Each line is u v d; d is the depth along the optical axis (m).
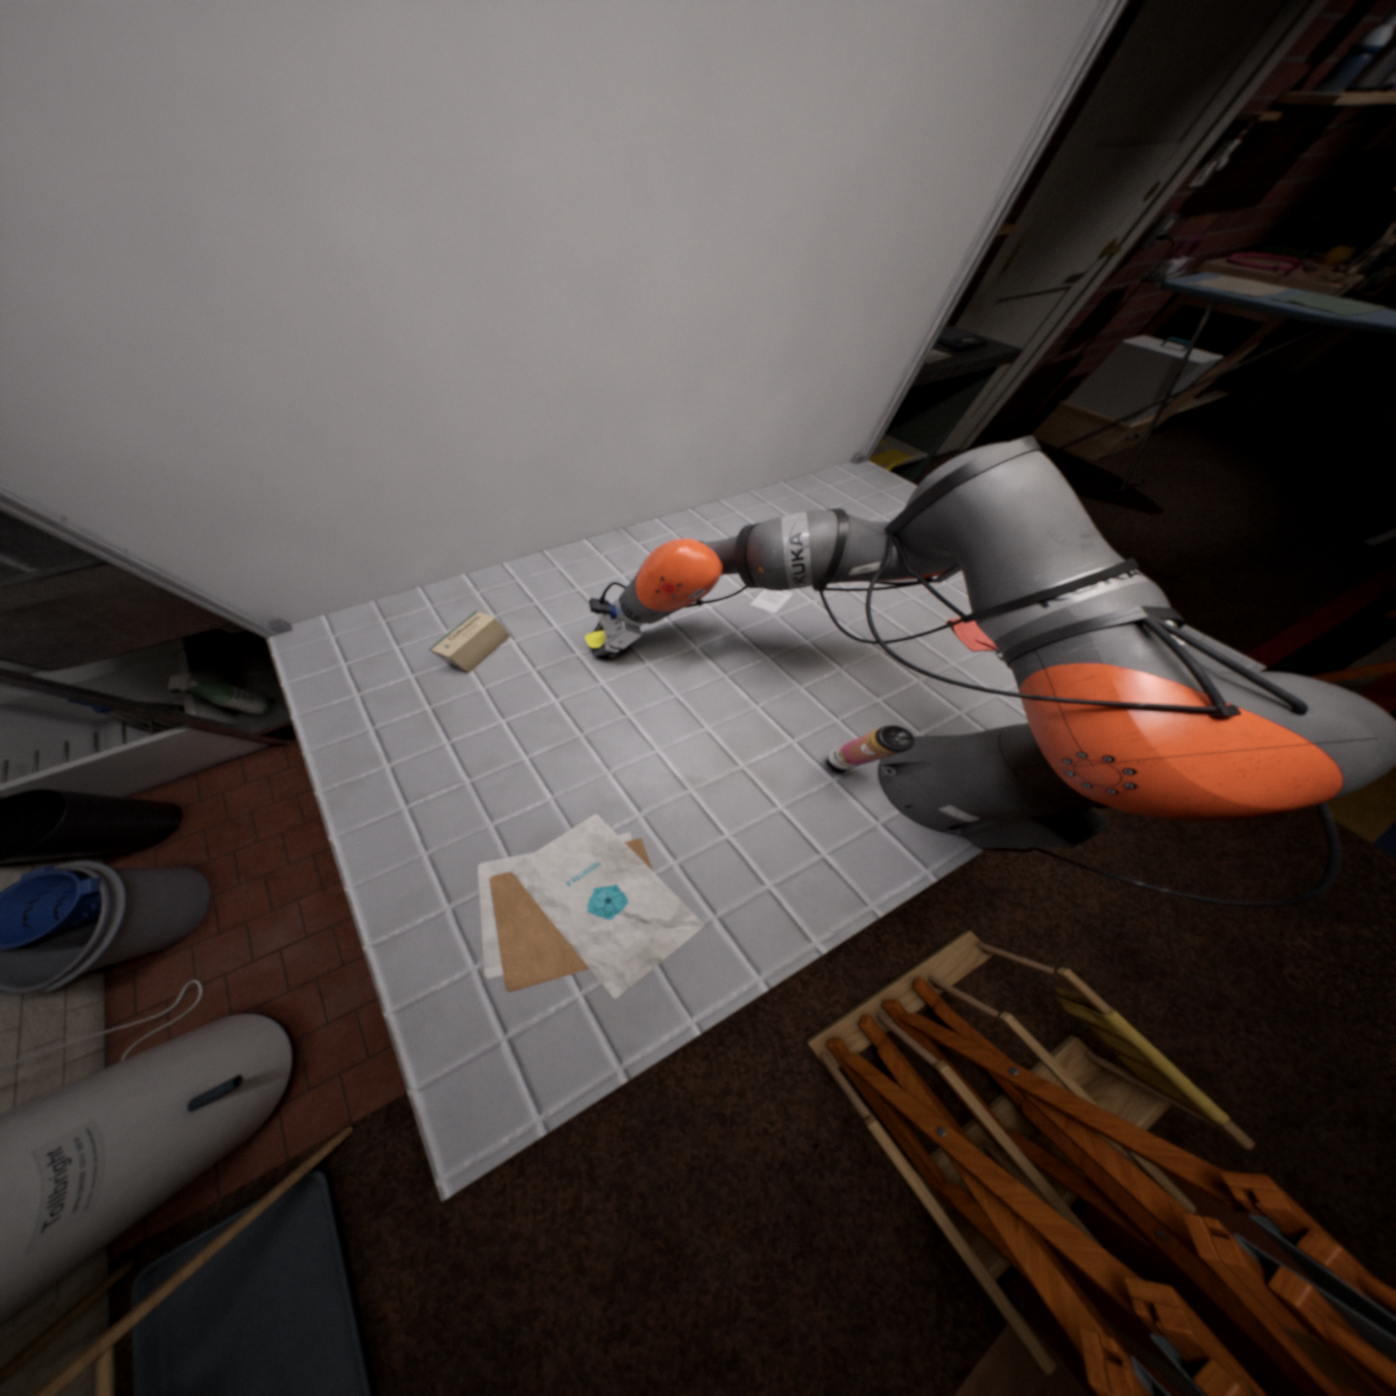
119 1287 0.811
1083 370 2.385
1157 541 2.096
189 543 0.658
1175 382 1.957
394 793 0.680
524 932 0.571
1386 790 1.381
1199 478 2.417
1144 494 2.324
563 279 0.572
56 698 1.171
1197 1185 0.496
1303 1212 0.438
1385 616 1.818
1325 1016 1.052
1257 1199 0.448
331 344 0.528
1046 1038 1.026
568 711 0.767
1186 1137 0.932
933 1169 0.862
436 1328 0.787
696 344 0.733
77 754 1.333
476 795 0.679
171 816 1.278
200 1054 0.851
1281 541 2.101
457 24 0.378
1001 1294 0.639
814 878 0.612
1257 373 2.721
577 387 0.708
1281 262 1.986
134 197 0.383
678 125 0.492
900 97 0.558
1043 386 2.352
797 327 0.789
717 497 1.128
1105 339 2.208
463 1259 0.832
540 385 0.680
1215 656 0.311
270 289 0.466
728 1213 0.867
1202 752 0.297
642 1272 0.825
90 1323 0.773
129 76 0.337
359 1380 0.753
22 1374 0.694
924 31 0.513
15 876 1.059
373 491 0.712
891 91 0.549
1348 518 2.211
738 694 0.789
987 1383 0.757
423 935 0.570
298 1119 0.940
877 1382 0.757
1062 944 1.135
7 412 0.462
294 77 0.366
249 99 0.366
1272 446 2.624
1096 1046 1.018
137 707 1.025
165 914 1.066
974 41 0.541
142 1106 0.723
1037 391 2.371
